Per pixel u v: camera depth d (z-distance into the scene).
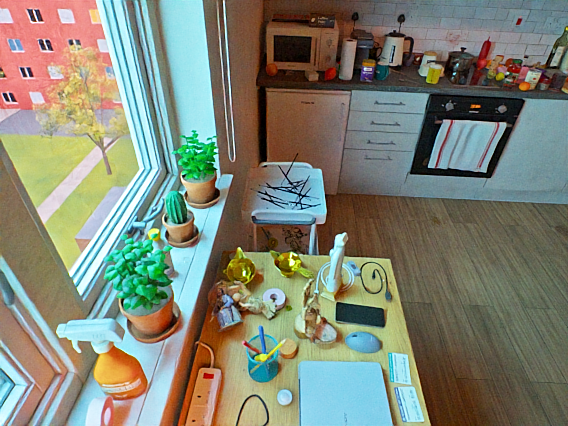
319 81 2.309
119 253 0.703
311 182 1.696
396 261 2.333
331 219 2.649
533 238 2.548
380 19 2.593
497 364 1.793
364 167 2.684
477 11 2.535
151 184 1.149
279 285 1.198
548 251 2.447
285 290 1.182
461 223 2.656
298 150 2.601
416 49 2.708
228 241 1.605
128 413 0.702
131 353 0.800
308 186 1.669
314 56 2.337
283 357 0.996
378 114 2.425
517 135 2.475
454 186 2.755
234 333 1.053
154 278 0.730
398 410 0.896
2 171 0.511
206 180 1.183
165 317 0.805
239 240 1.940
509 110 2.326
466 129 2.350
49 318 0.627
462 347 1.862
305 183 1.626
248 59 1.944
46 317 0.619
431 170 2.628
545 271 2.300
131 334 0.811
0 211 0.511
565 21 2.539
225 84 1.373
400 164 2.656
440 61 2.750
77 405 0.710
